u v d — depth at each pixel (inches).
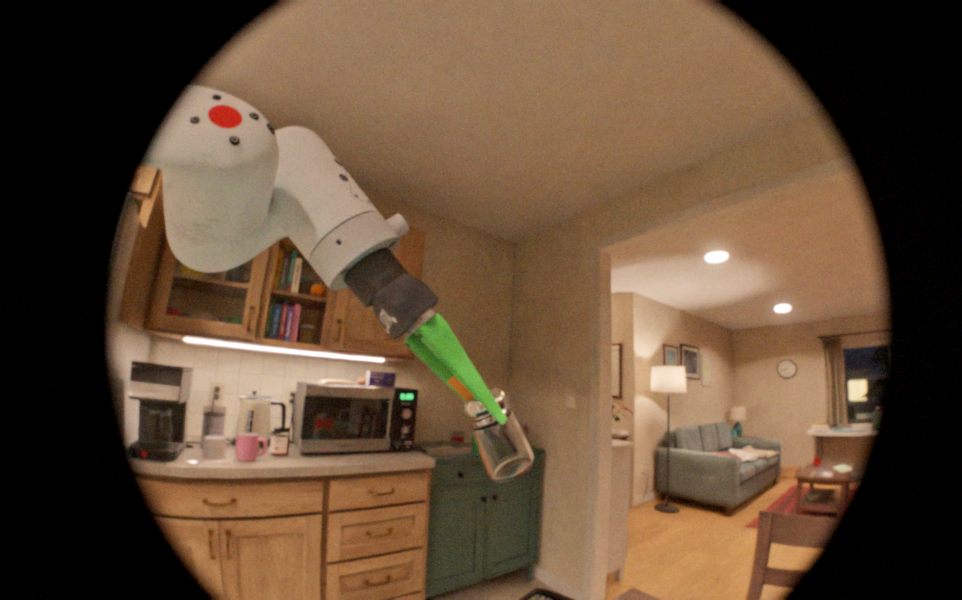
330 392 57.23
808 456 182.94
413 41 43.70
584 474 77.46
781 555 86.44
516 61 46.75
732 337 232.77
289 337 61.57
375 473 54.86
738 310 180.26
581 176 74.40
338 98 54.09
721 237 97.51
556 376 89.00
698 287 146.00
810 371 190.15
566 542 78.22
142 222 39.15
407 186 81.66
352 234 10.28
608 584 80.11
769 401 207.34
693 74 45.50
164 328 47.60
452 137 64.09
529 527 82.19
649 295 163.06
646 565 89.55
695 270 126.12
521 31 41.84
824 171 45.87
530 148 66.29
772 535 29.86
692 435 158.18
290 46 42.88
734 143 58.73
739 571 81.46
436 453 71.85
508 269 108.66
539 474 85.71
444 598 72.17
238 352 63.64
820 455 177.35
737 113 51.45
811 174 47.66
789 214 80.11
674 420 170.36
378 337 69.00
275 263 59.38
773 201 55.80
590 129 59.88
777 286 136.00
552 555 80.88
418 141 65.45
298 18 38.24
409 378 85.18
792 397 196.51
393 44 44.11
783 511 124.31
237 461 45.27
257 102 53.50
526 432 95.16
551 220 95.33
